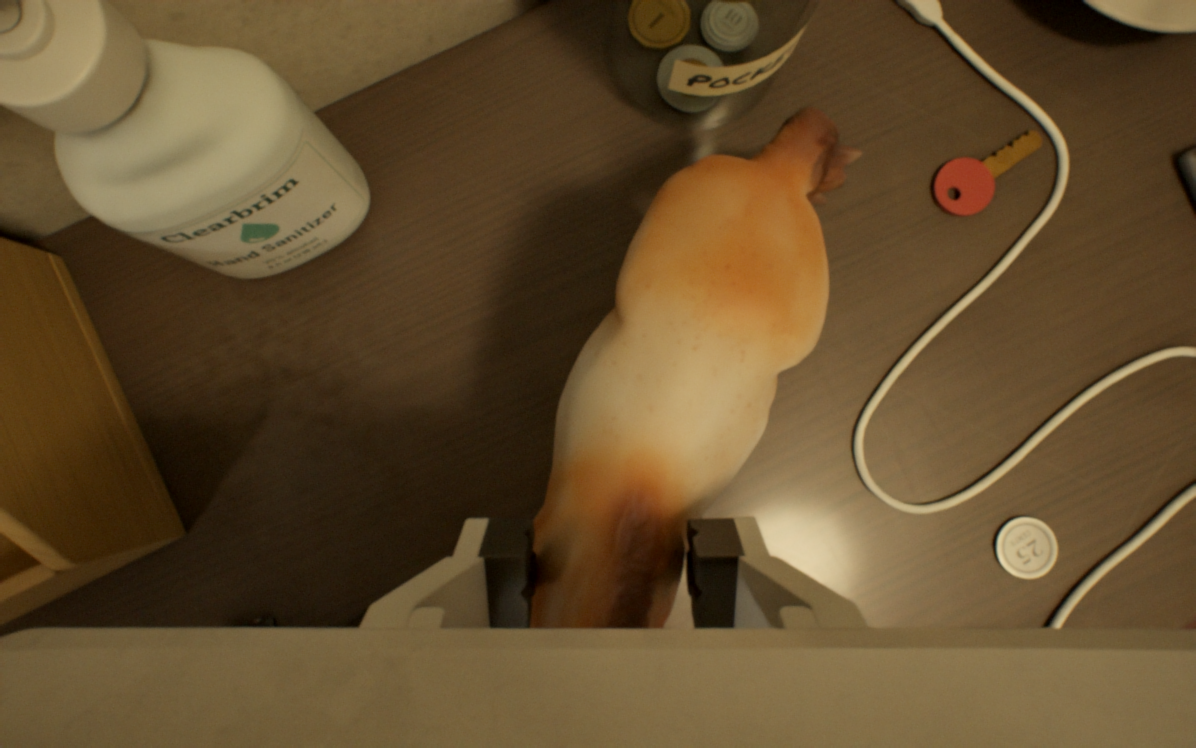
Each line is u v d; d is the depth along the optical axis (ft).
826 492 0.898
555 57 0.936
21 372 0.746
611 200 0.923
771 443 0.902
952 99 0.936
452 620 0.425
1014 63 0.941
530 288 0.914
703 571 0.446
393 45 0.948
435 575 0.423
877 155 0.930
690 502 0.518
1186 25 0.860
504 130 0.928
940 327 0.904
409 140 0.927
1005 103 0.937
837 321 0.914
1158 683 0.296
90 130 0.527
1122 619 0.890
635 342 0.510
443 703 0.291
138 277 0.911
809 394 0.907
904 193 0.927
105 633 0.340
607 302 0.913
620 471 0.500
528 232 0.919
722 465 0.538
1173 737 0.271
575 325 0.911
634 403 0.507
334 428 0.899
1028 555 0.887
